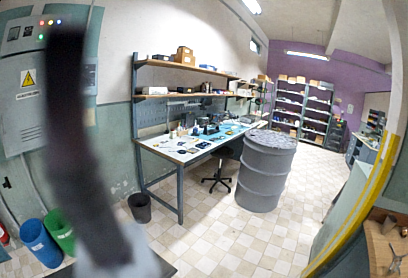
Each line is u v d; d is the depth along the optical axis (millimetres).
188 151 1303
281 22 3030
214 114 2399
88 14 723
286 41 4288
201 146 1397
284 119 4740
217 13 2057
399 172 320
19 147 505
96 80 940
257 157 1557
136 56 1248
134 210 1316
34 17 323
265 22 3275
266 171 1538
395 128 337
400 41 192
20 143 510
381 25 1060
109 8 861
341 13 1344
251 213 1709
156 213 1591
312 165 3015
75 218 51
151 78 1532
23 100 483
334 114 3771
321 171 2753
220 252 1195
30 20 307
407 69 217
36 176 723
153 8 1210
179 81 1885
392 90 355
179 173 1247
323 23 2302
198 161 2729
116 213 77
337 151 3856
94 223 57
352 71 3289
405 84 249
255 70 4048
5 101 353
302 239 1272
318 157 3470
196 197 1942
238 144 2541
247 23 3001
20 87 438
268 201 1656
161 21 1360
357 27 1701
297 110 4614
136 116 1456
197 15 1741
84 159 53
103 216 61
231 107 3306
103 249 61
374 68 2727
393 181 344
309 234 1321
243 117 2630
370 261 240
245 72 3500
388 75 2419
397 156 336
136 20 1131
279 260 1071
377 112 2360
